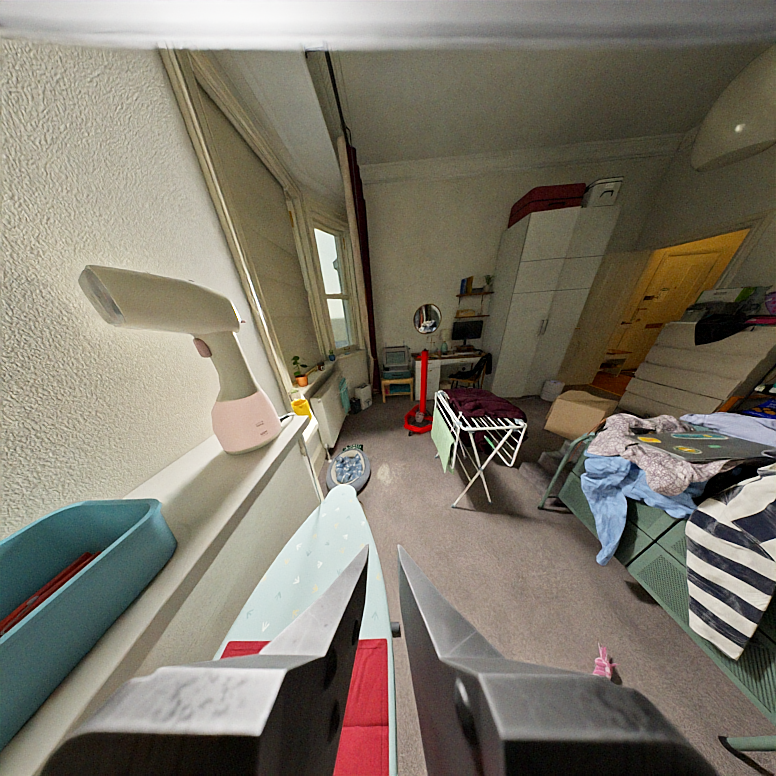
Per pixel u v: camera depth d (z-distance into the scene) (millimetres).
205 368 373
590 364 3083
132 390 266
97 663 125
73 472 213
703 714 650
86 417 224
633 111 1714
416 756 618
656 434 819
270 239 1279
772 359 1521
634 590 935
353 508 566
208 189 408
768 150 1641
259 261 1151
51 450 200
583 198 2055
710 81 1514
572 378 3206
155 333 296
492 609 907
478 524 1267
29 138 197
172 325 214
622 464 823
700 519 642
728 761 582
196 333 247
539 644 805
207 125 801
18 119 192
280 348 1251
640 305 3180
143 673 262
